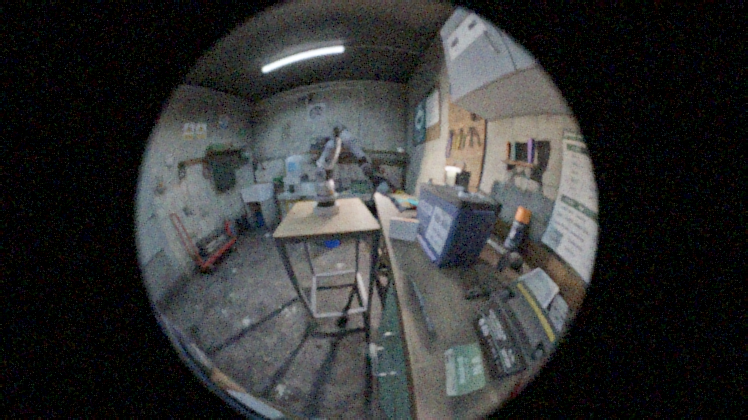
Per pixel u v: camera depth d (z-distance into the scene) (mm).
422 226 424
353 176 2285
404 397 107
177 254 502
